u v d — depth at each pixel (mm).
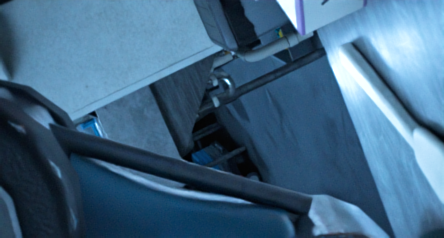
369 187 4478
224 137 8175
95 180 82
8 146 74
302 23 759
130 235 81
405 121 792
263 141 6535
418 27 698
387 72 810
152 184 87
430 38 686
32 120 79
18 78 3065
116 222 81
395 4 720
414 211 917
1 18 3008
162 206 82
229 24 3145
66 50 3084
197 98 3303
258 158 7039
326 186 5334
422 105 766
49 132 80
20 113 78
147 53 3152
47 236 75
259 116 6260
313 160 5347
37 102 91
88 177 82
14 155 74
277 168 6501
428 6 662
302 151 5511
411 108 794
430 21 671
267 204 87
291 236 82
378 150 941
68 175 77
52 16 3048
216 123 8166
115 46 3121
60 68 3092
